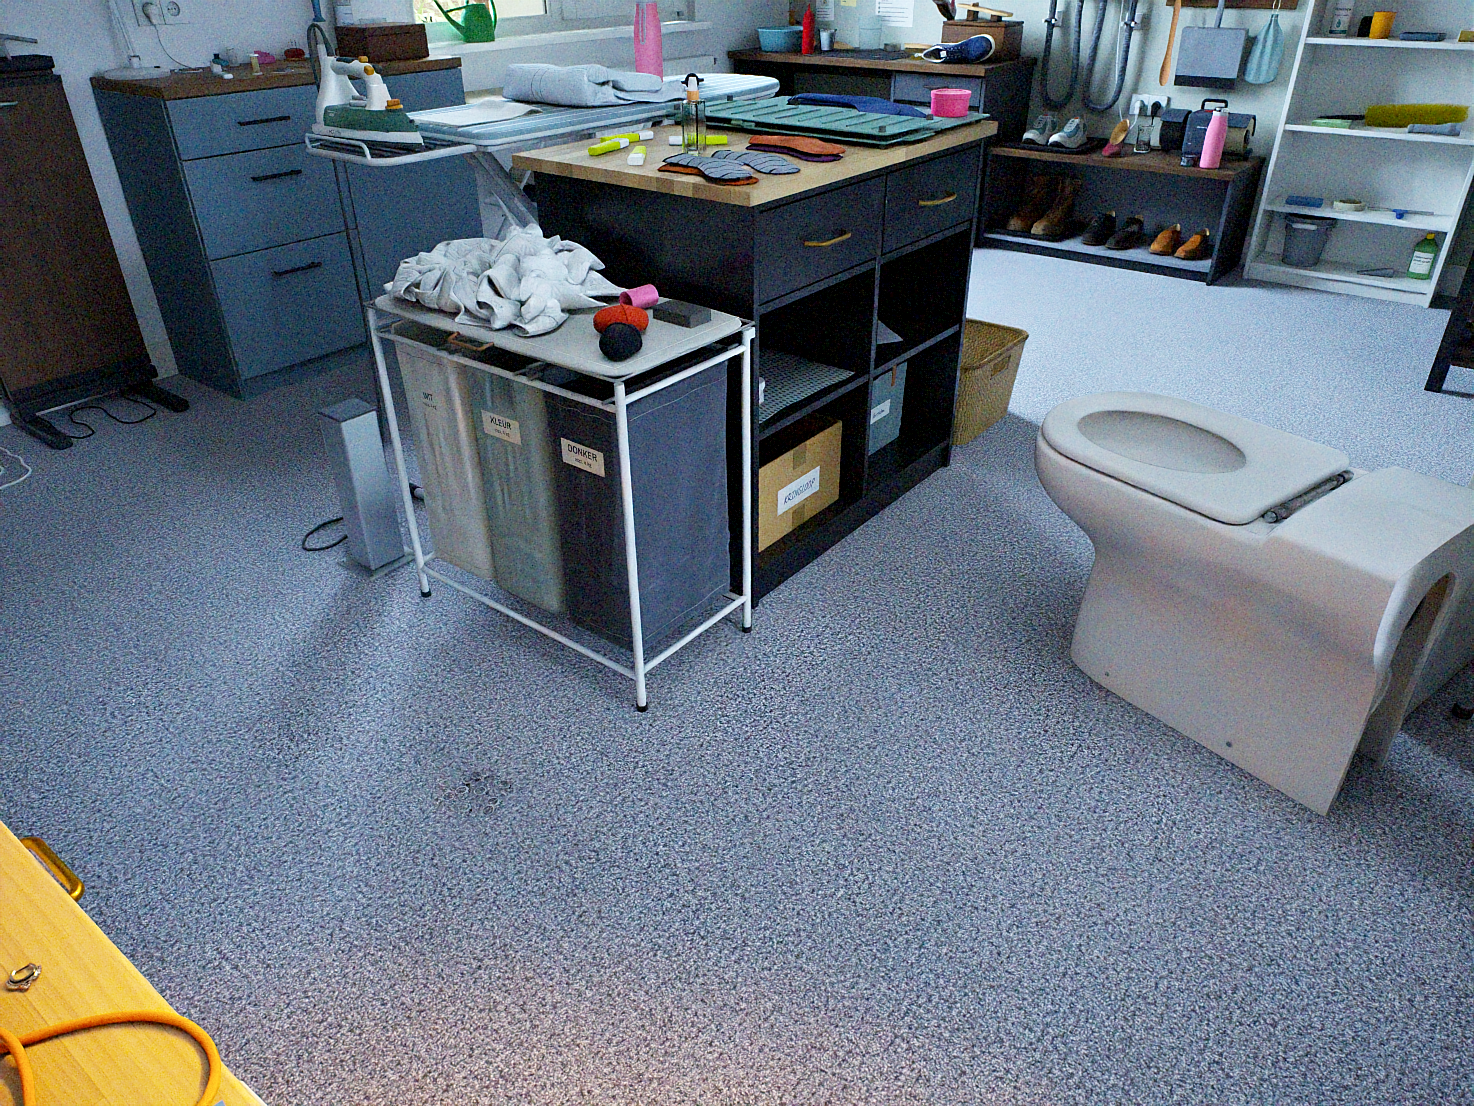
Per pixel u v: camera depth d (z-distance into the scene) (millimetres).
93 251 2990
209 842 1636
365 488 2239
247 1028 1355
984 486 2678
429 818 1677
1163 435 1935
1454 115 3744
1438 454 2824
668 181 1820
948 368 2646
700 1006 1378
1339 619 1459
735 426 2004
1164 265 4280
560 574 1953
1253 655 1687
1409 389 3229
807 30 4813
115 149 3037
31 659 2058
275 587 2282
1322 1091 1271
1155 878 1560
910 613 2177
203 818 1681
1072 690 1951
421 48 3370
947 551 2396
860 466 2405
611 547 1786
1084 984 1403
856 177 1989
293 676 2004
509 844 1628
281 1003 1386
